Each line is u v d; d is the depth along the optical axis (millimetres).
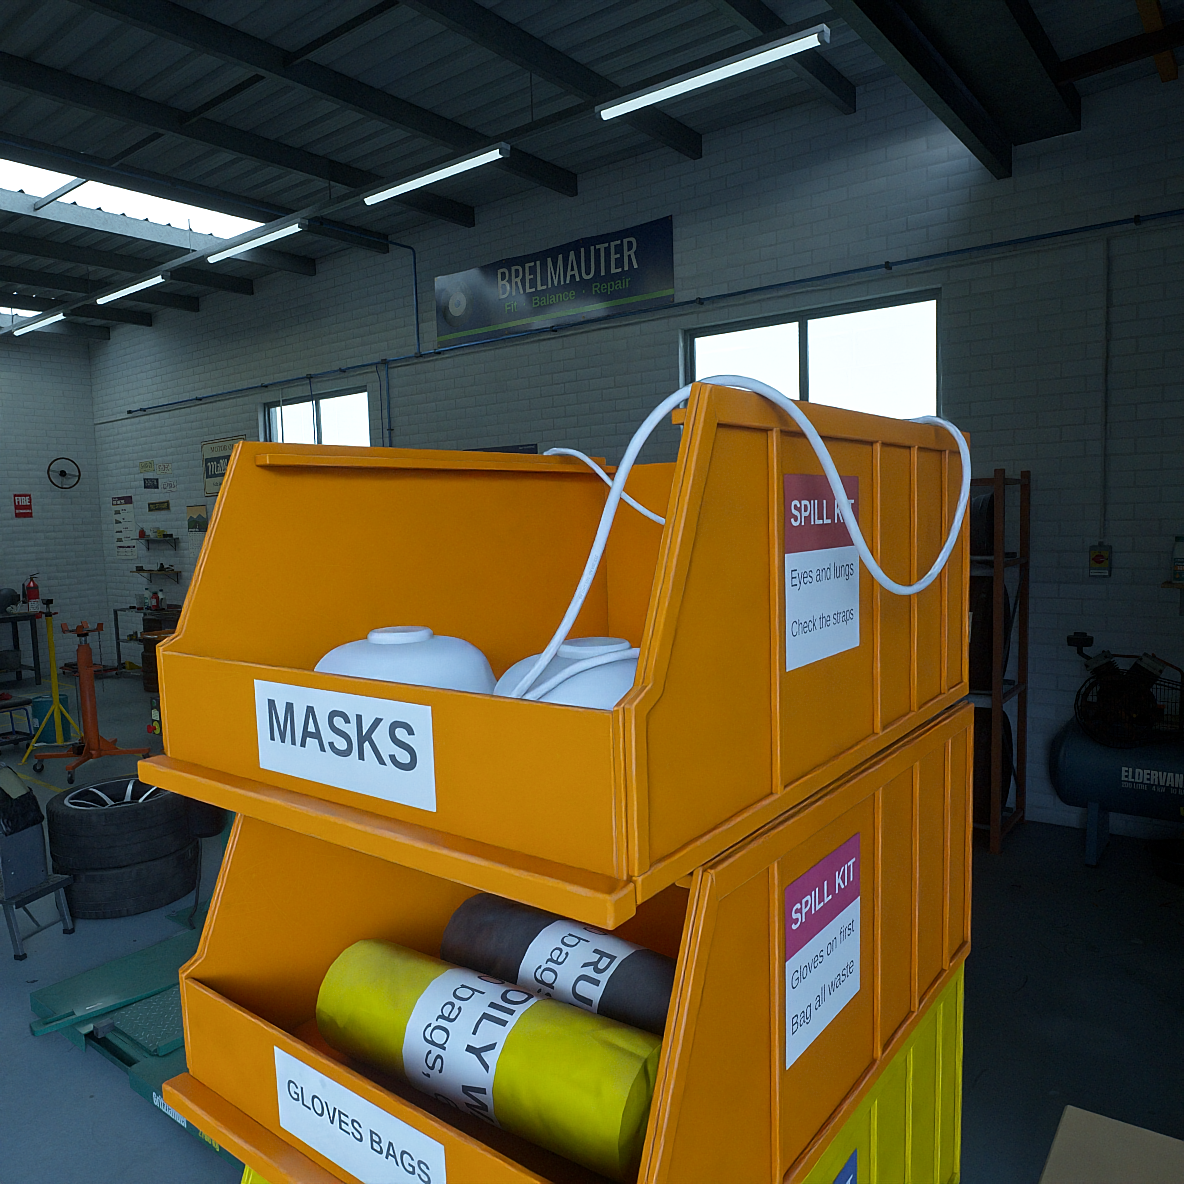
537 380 7172
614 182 6563
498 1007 450
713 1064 354
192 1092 481
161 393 10719
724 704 352
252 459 515
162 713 483
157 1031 3075
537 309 7091
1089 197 4749
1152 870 4450
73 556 11702
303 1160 428
